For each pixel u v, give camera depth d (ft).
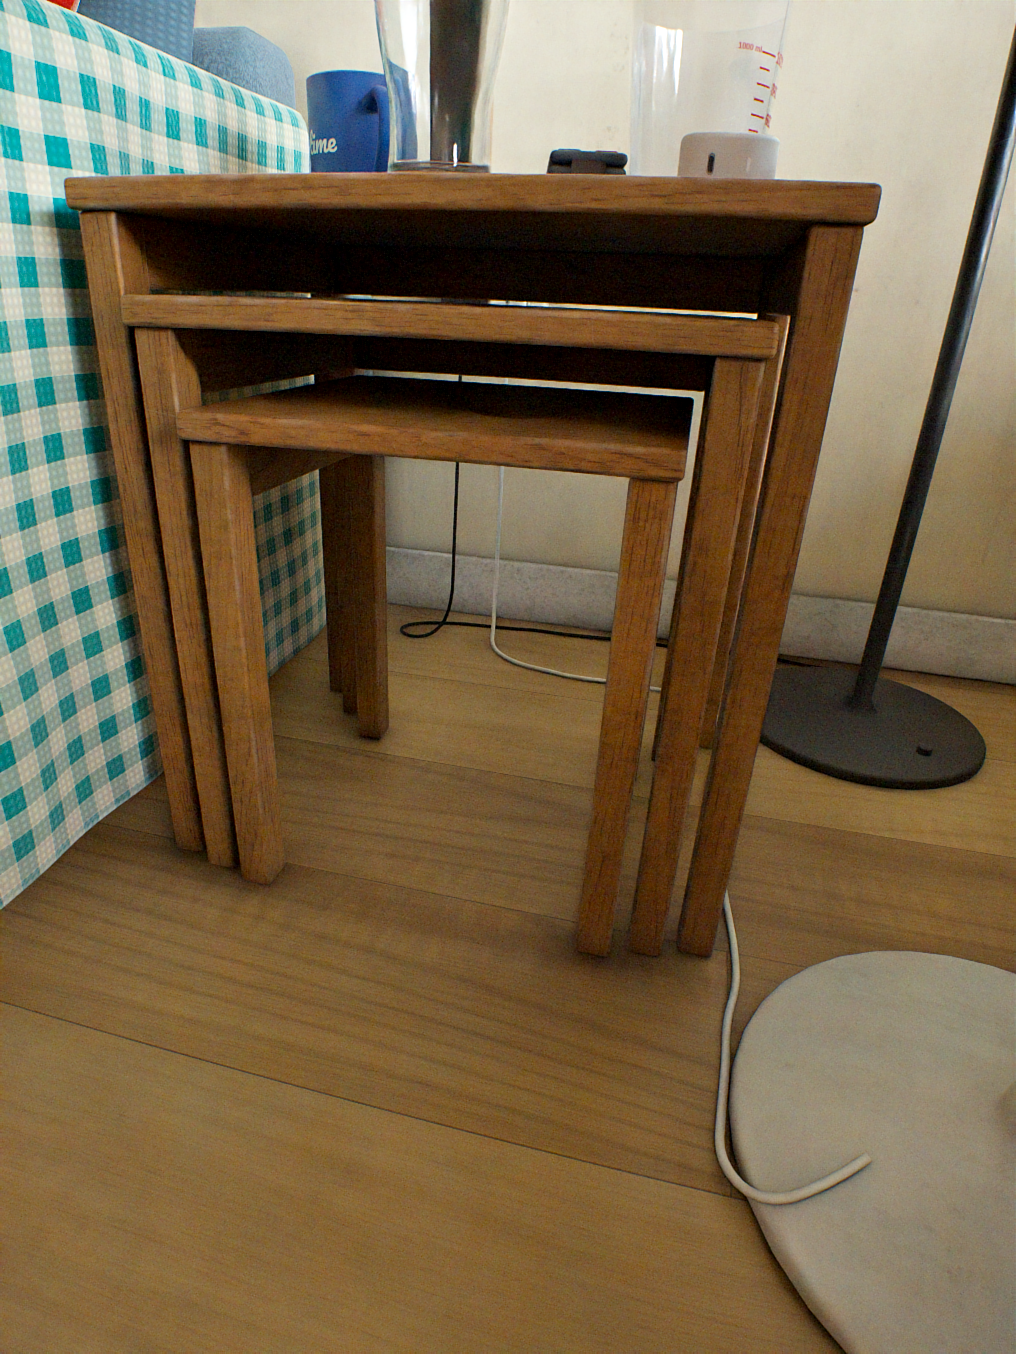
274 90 2.926
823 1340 1.193
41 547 1.732
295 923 1.983
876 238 2.928
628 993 1.823
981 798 2.620
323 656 3.438
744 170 1.438
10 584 1.647
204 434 1.579
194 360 1.659
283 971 1.840
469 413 1.684
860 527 3.375
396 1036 1.690
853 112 2.782
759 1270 1.287
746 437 1.387
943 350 2.462
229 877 2.127
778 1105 1.502
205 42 2.822
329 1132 1.485
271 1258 1.277
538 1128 1.511
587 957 1.920
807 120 2.827
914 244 2.906
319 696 3.100
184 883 2.097
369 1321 1.200
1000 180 2.231
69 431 1.765
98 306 1.612
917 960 1.869
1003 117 2.171
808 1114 1.475
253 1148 1.448
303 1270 1.263
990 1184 1.312
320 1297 1.228
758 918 2.064
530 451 1.437
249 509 1.733
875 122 2.779
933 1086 1.488
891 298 2.997
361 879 2.144
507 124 3.066
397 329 1.436
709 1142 1.495
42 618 1.760
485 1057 1.652
